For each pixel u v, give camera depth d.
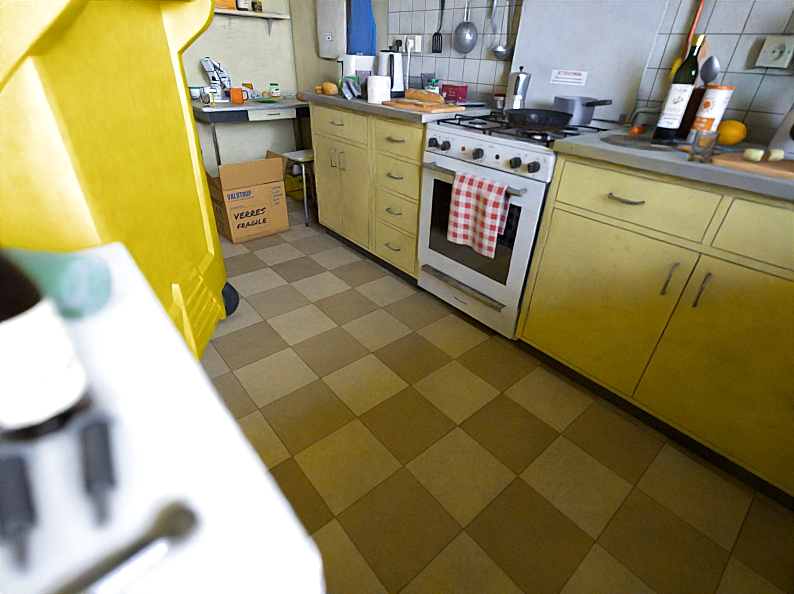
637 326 1.269
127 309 0.414
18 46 0.649
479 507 1.125
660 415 1.307
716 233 1.036
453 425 1.371
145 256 1.084
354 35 2.561
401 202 1.958
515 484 1.190
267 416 1.372
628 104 1.522
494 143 1.433
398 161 1.877
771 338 1.017
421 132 1.705
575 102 1.462
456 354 1.698
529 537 1.060
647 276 1.197
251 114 2.708
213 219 1.583
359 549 1.017
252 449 1.257
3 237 0.822
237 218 2.496
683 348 1.186
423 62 2.299
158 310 0.415
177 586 0.205
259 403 1.420
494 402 1.470
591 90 1.606
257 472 0.262
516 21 1.819
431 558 1.006
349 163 2.187
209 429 0.289
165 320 0.401
